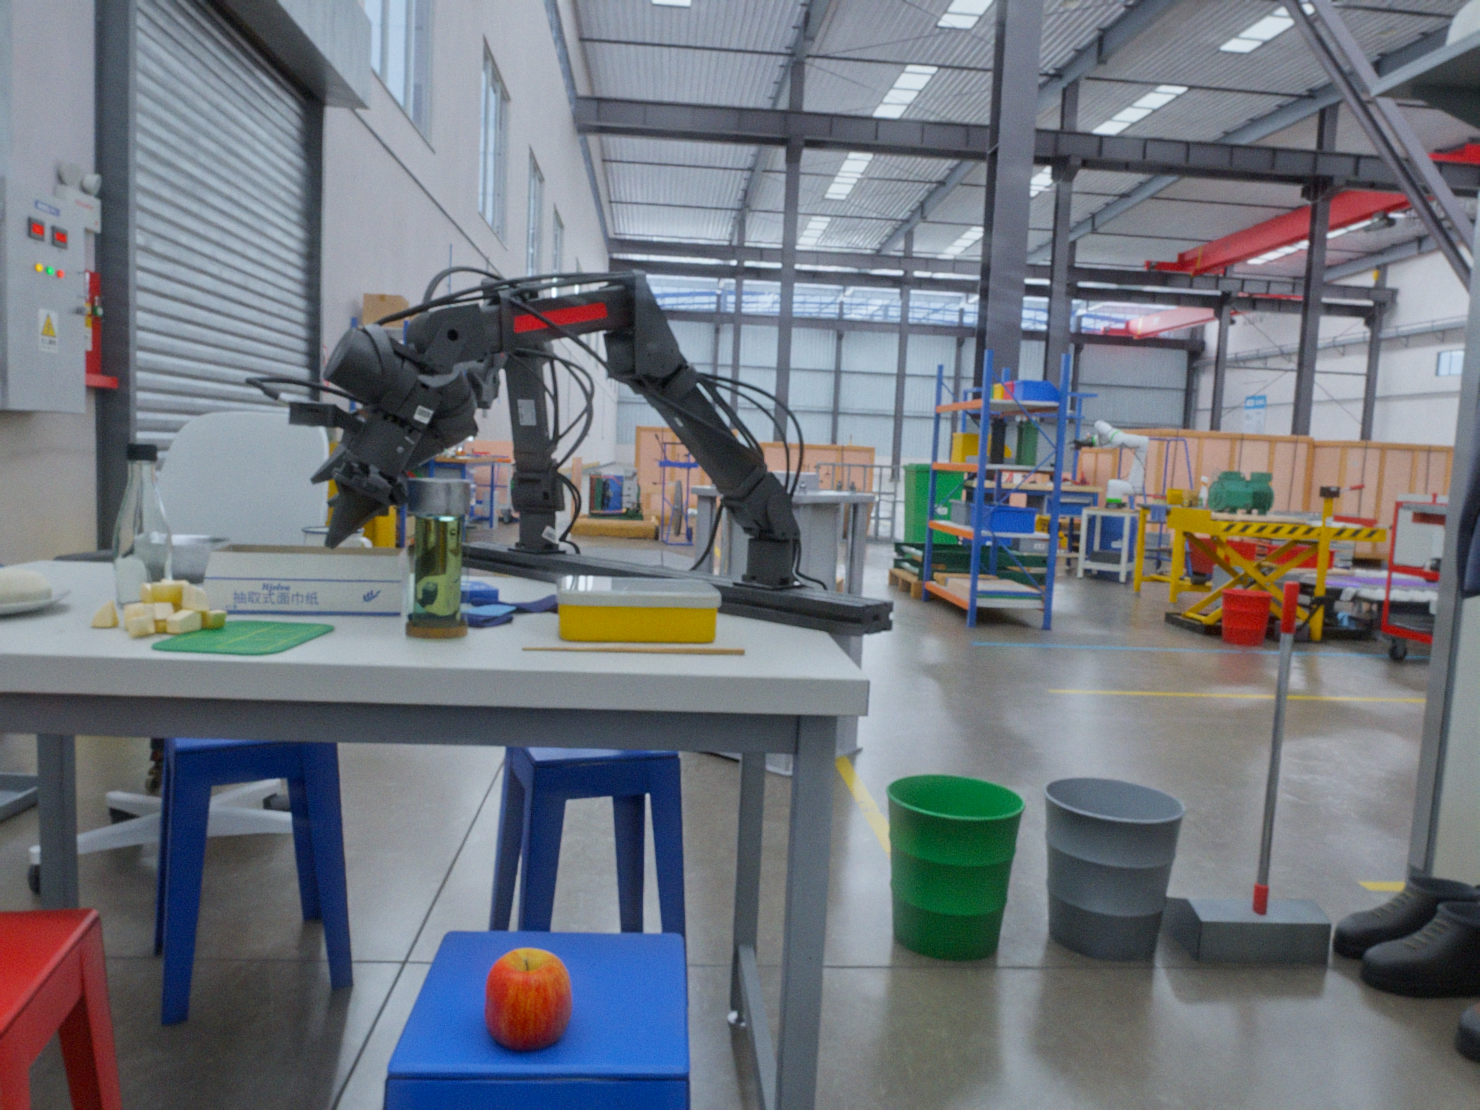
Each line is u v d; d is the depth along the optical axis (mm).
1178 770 3391
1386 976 1960
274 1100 1499
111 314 4592
